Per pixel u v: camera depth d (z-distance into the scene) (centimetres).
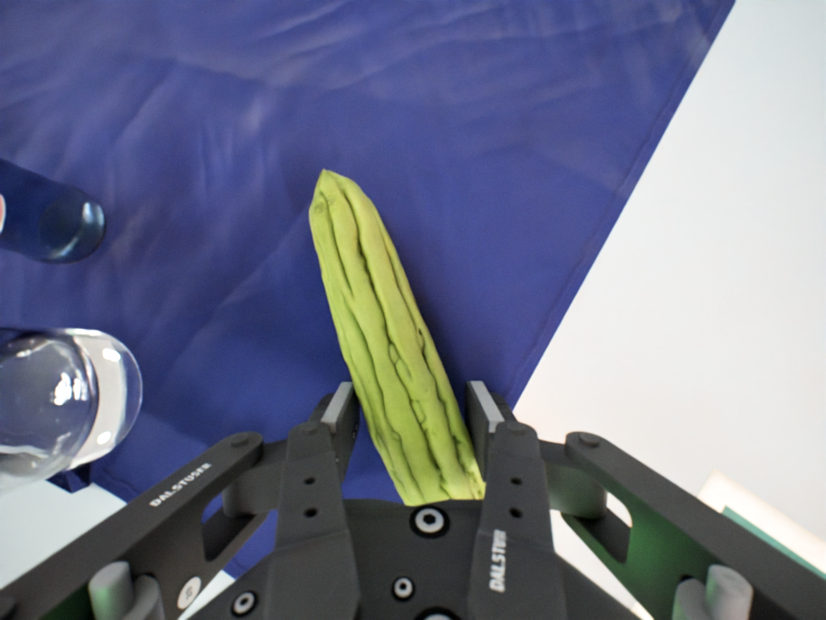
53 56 18.0
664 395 15.0
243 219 16.6
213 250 16.4
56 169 17.2
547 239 16.0
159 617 5.8
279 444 10.0
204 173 16.9
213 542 8.2
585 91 16.9
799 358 15.0
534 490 6.5
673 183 16.2
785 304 15.3
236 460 8.4
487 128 16.8
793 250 15.6
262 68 17.6
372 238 12.8
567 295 15.6
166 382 15.7
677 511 6.5
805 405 14.8
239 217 16.6
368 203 13.8
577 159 16.4
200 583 7.4
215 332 15.9
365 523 6.5
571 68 17.0
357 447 15.0
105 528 6.3
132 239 16.6
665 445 14.8
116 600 5.3
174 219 16.7
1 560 15.0
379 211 16.4
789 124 16.4
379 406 11.7
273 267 16.2
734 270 15.6
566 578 5.3
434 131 16.8
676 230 15.9
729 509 14.3
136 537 6.1
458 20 17.6
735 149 16.3
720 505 14.4
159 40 17.9
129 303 16.2
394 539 6.1
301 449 8.8
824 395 14.8
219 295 16.1
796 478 14.4
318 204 13.4
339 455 10.7
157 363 15.8
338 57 17.5
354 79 17.3
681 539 6.1
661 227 16.0
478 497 11.9
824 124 16.3
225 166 16.9
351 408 12.5
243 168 16.9
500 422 10.1
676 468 14.6
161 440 15.4
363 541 6.1
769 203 15.9
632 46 17.1
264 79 17.5
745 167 16.2
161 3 18.2
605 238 15.9
